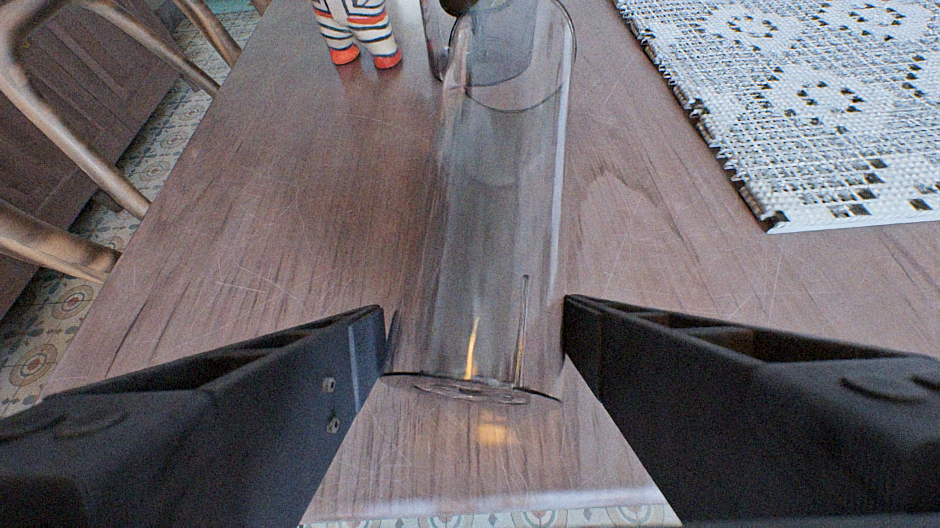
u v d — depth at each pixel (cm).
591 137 17.7
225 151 19.3
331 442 6.1
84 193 111.5
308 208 16.5
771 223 14.1
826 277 12.6
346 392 6.9
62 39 109.4
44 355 96.8
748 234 13.9
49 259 22.5
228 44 42.5
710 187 15.3
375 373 8.6
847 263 12.9
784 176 15.4
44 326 101.9
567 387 11.2
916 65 18.5
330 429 5.9
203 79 39.2
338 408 6.5
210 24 40.5
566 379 11.4
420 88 21.3
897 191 13.6
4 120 93.5
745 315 12.1
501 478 10.0
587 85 20.2
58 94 107.1
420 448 10.6
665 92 19.3
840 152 15.3
